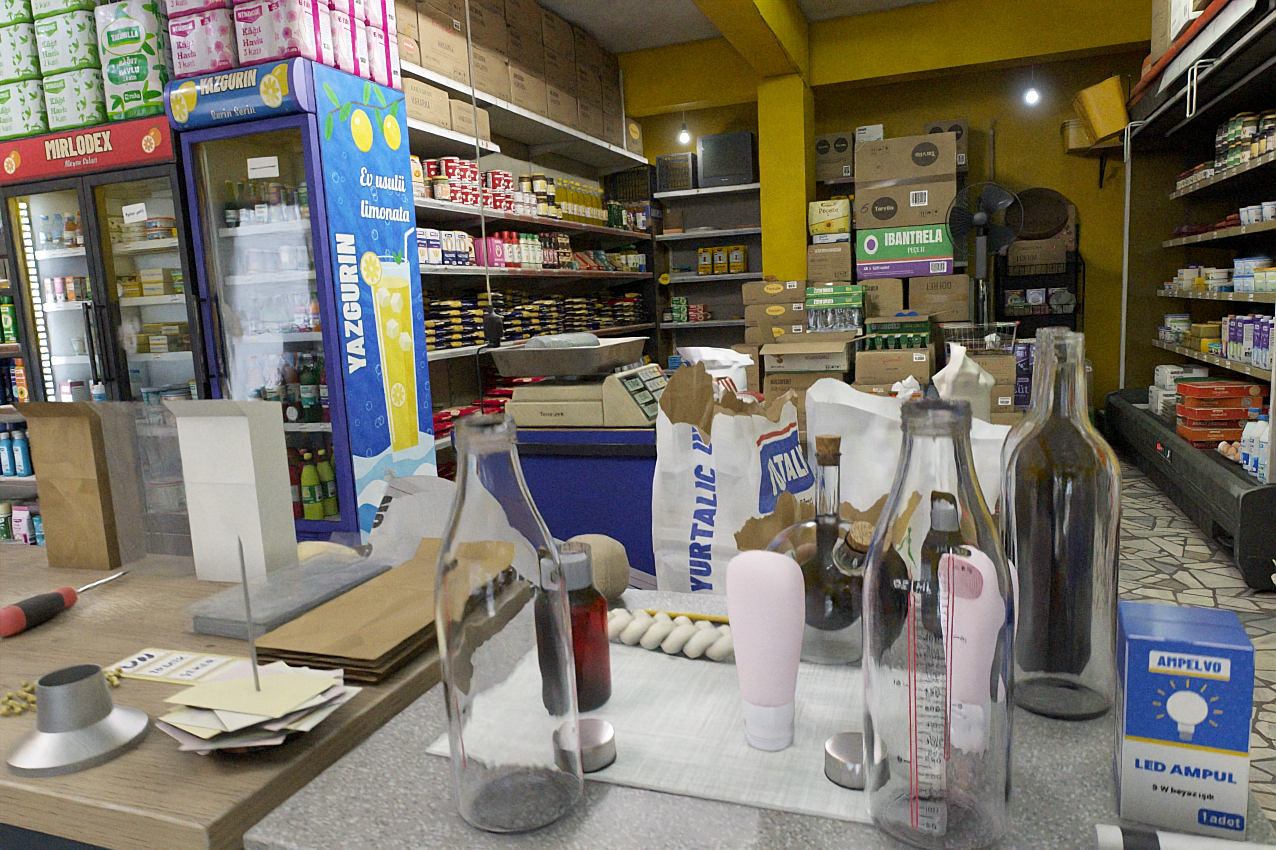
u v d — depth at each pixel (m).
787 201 5.985
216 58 3.399
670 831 0.531
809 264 5.808
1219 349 4.275
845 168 6.524
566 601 0.537
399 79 3.836
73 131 3.712
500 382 5.236
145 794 0.605
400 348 3.855
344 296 3.500
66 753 0.643
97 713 0.668
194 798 0.596
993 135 6.500
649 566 2.029
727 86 6.300
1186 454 3.810
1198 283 4.720
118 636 0.918
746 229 6.876
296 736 0.671
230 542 1.080
